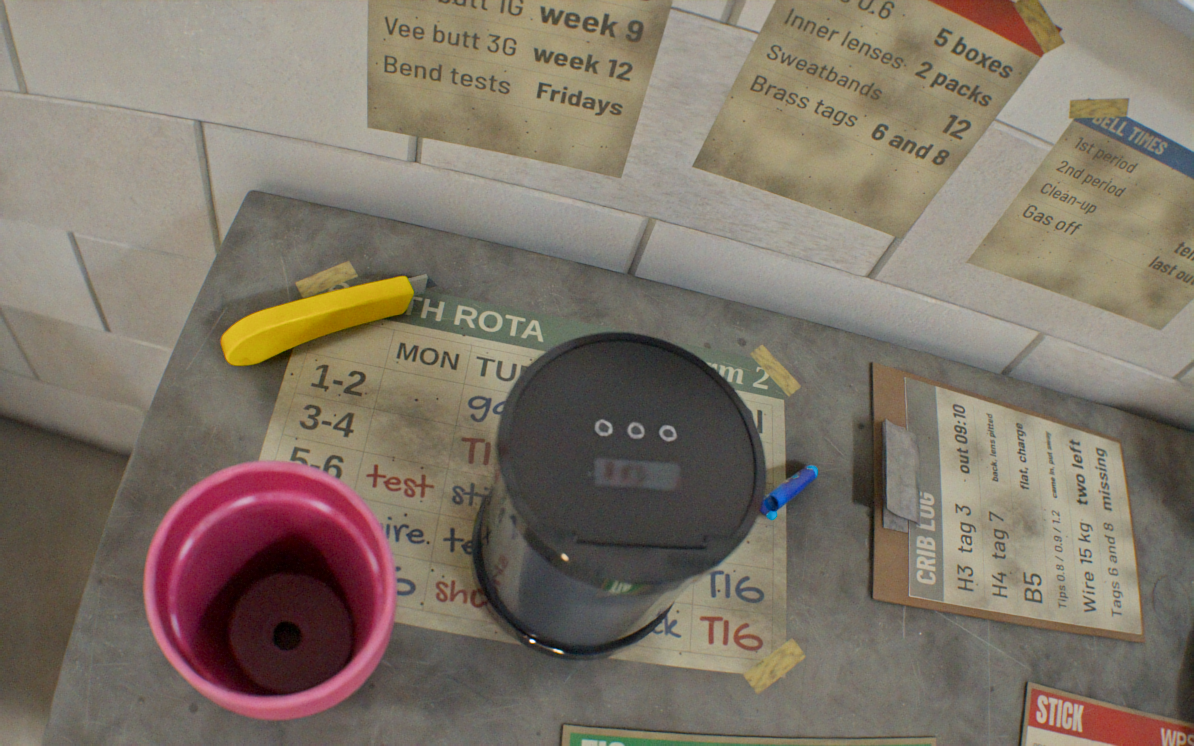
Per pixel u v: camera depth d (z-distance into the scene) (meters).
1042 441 0.757
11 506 1.196
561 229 0.737
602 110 0.619
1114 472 0.761
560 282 0.727
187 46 0.595
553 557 0.425
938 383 0.763
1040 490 0.725
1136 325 0.728
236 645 0.501
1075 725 0.608
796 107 0.592
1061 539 0.702
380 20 0.567
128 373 1.057
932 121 0.580
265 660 0.502
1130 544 0.719
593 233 0.737
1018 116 0.563
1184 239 0.620
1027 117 0.562
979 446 0.735
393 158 0.690
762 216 0.693
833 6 0.516
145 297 0.898
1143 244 0.637
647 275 0.775
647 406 0.476
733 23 0.545
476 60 0.591
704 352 0.722
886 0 0.504
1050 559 0.688
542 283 0.722
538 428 0.454
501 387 0.661
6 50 0.595
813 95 0.581
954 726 0.592
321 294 0.624
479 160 0.680
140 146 0.694
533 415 0.457
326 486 0.462
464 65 0.596
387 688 0.524
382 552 0.446
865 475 0.695
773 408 0.708
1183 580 0.718
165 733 0.468
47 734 0.442
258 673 0.495
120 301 0.911
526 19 0.557
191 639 0.432
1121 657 0.655
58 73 0.619
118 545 0.524
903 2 0.503
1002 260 0.687
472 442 0.631
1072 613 0.663
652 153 0.653
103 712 0.462
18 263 0.869
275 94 0.635
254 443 0.590
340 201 0.736
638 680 0.566
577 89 0.605
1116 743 0.605
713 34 0.554
